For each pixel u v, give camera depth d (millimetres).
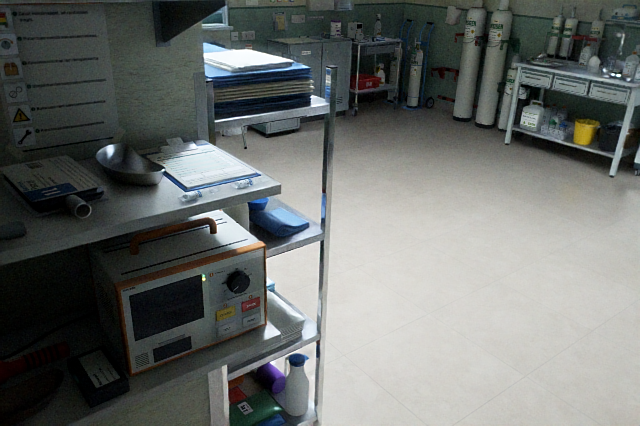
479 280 3329
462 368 2604
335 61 6273
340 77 6400
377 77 6843
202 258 1101
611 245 3799
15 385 1014
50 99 1087
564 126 5382
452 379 2533
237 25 5886
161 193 1017
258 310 1218
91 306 1300
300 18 6283
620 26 5122
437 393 2448
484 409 2370
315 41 6050
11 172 1008
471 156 5452
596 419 2339
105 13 1094
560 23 5497
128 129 1204
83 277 1262
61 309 1257
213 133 1403
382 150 5542
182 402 1581
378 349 2711
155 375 1095
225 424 1811
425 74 7216
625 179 4986
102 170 1115
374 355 2669
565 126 5383
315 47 6038
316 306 3029
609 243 3826
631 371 2623
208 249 1135
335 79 1582
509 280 3339
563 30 5634
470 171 5060
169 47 1195
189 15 1049
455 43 6727
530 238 3859
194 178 1071
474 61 6328
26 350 1153
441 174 4967
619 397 2463
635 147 5205
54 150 1126
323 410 2336
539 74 5323
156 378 1088
